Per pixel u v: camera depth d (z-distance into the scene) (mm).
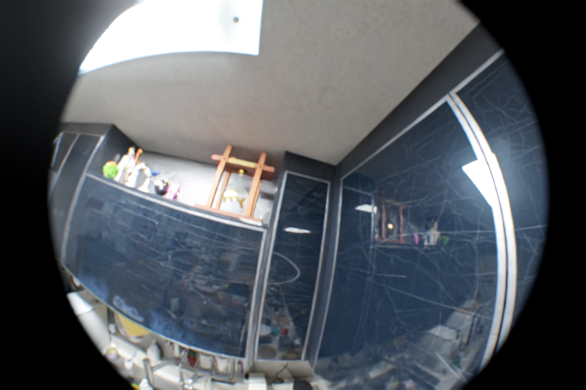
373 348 174
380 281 241
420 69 176
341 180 548
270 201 860
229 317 361
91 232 243
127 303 239
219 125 473
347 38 172
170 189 451
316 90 308
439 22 75
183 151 693
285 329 393
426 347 94
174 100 336
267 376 503
